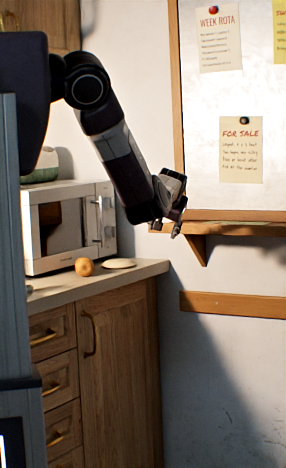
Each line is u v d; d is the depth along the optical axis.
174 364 2.927
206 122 2.731
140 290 2.831
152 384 2.913
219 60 2.677
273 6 2.558
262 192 2.661
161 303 2.923
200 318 2.851
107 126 1.731
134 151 1.800
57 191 2.675
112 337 2.700
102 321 2.656
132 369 2.805
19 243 1.495
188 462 2.948
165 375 2.951
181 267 2.864
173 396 2.945
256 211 2.672
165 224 2.639
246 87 2.643
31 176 2.826
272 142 2.622
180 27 2.735
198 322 2.856
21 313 1.509
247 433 2.811
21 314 1.509
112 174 1.818
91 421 2.611
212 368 2.851
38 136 1.587
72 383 2.524
